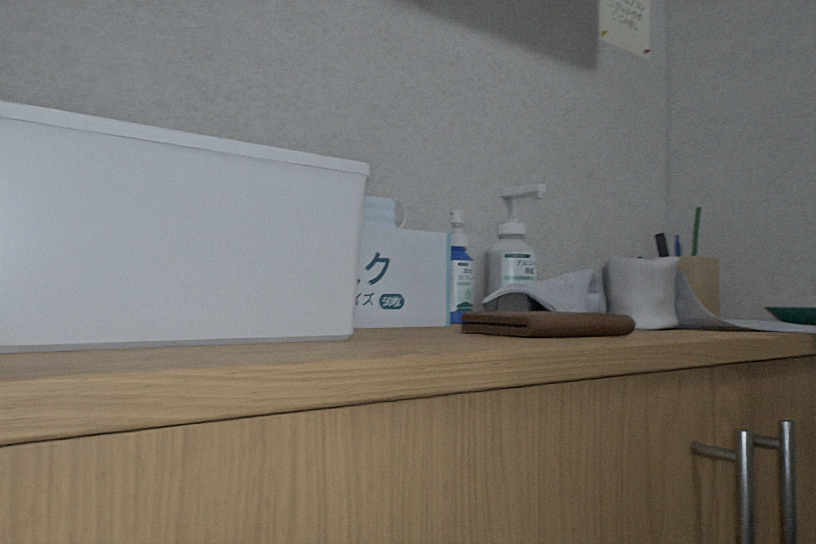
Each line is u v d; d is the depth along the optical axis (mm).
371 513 322
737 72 1101
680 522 499
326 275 426
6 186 315
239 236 388
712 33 1137
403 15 817
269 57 700
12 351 321
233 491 278
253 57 689
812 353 641
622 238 1102
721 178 1115
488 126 907
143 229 354
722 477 541
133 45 613
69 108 578
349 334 440
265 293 400
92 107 590
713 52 1134
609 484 444
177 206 365
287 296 409
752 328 639
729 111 1109
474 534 365
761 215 1063
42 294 325
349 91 763
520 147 948
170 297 364
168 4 635
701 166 1143
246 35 684
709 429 530
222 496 275
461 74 877
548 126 988
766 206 1058
